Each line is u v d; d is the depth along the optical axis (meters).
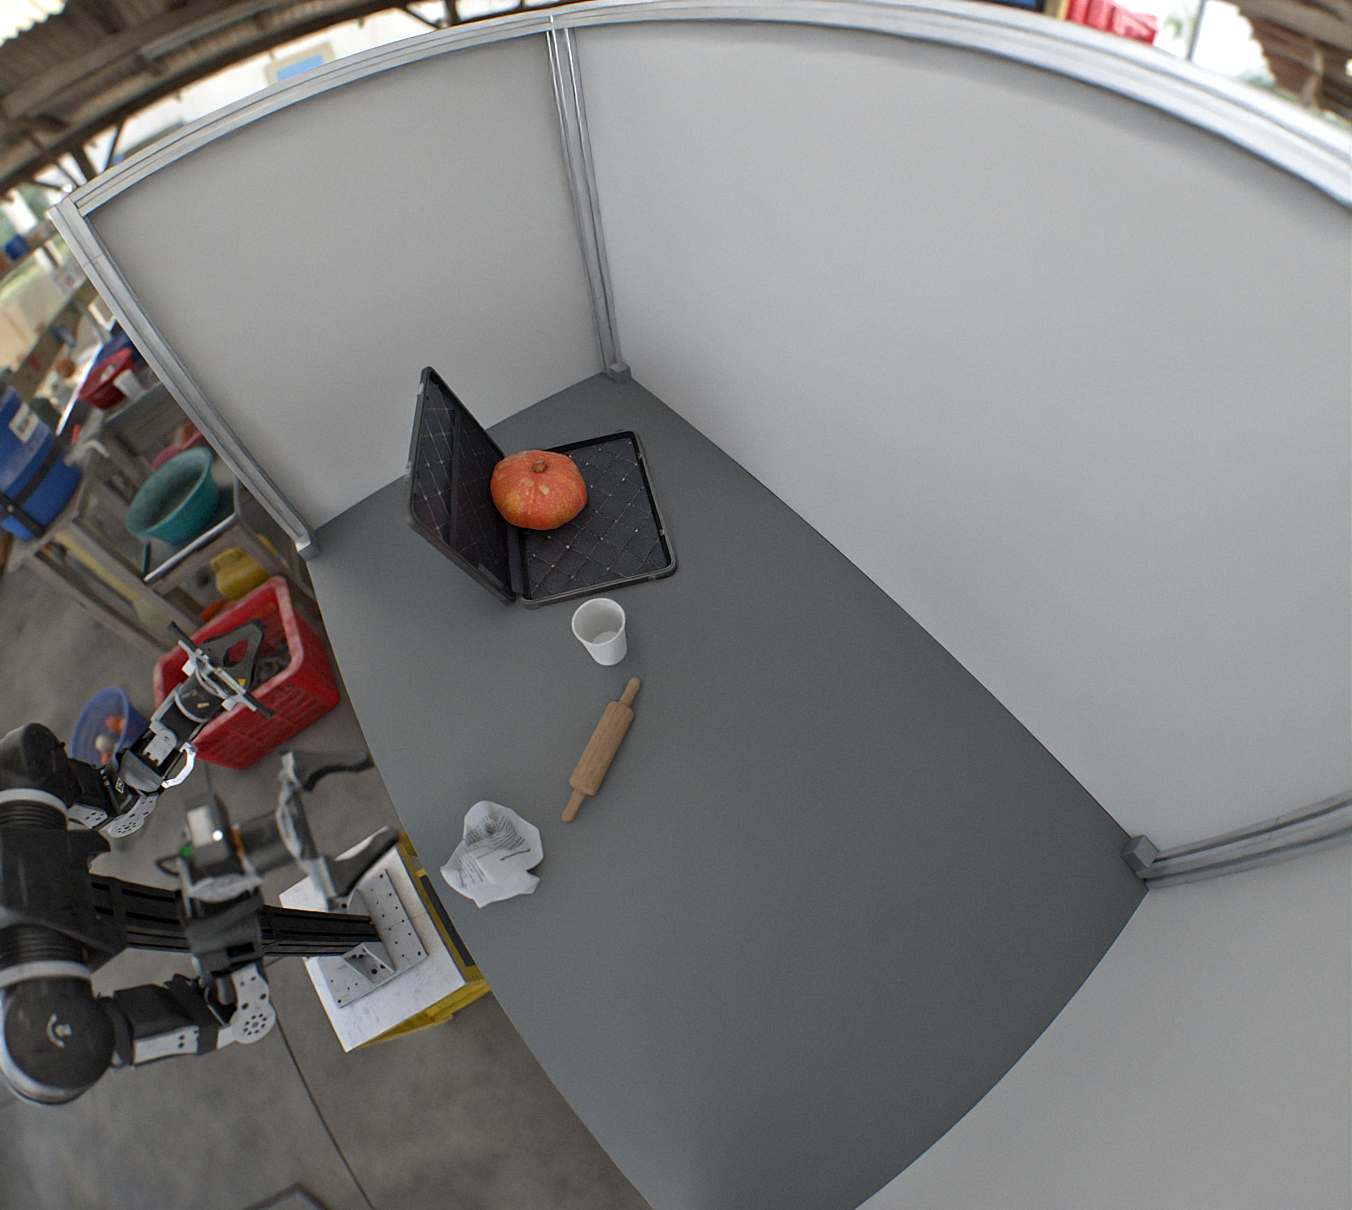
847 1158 0.476
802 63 0.437
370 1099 0.992
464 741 0.805
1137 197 0.293
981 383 0.539
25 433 0.809
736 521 1.016
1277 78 3.047
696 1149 0.494
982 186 0.396
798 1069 0.548
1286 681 0.371
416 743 0.803
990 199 0.399
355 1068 1.037
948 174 0.414
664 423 1.173
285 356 0.783
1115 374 0.403
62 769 0.378
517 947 0.642
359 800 1.464
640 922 0.662
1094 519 0.506
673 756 0.787
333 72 0.493
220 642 0.535
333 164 0.615
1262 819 0.442
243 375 0.750
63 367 1.867
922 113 0.388
